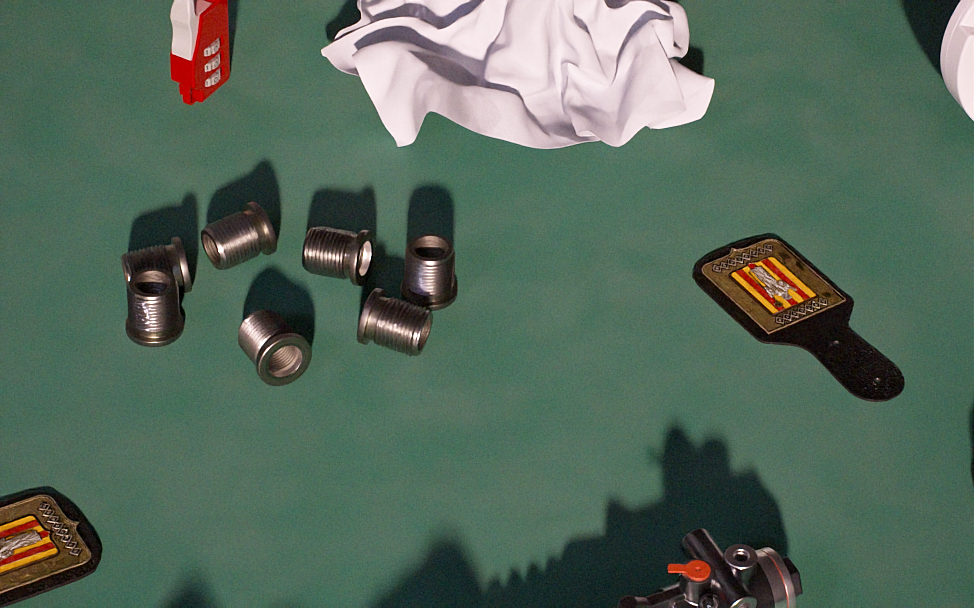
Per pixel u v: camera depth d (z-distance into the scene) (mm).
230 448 905
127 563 863
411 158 1030
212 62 1045
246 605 852
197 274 973
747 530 885
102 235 988
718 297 973
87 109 1045
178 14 1022
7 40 1078
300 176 1019
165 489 889
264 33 1089
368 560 868
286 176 1018
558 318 962
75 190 1007
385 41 1043
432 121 1048
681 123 1049
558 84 1060
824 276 985
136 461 899
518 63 1048
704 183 1025
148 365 935
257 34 1088
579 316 964
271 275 974
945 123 1060
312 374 935
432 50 1071
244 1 1105
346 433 913
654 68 1038
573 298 971
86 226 991
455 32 1063
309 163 1025
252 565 865
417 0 1090
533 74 1046
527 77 1046
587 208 1011
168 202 1004
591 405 928
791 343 955
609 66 1059
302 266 979
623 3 1060
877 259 995
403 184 1017
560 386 935
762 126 1054
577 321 962
